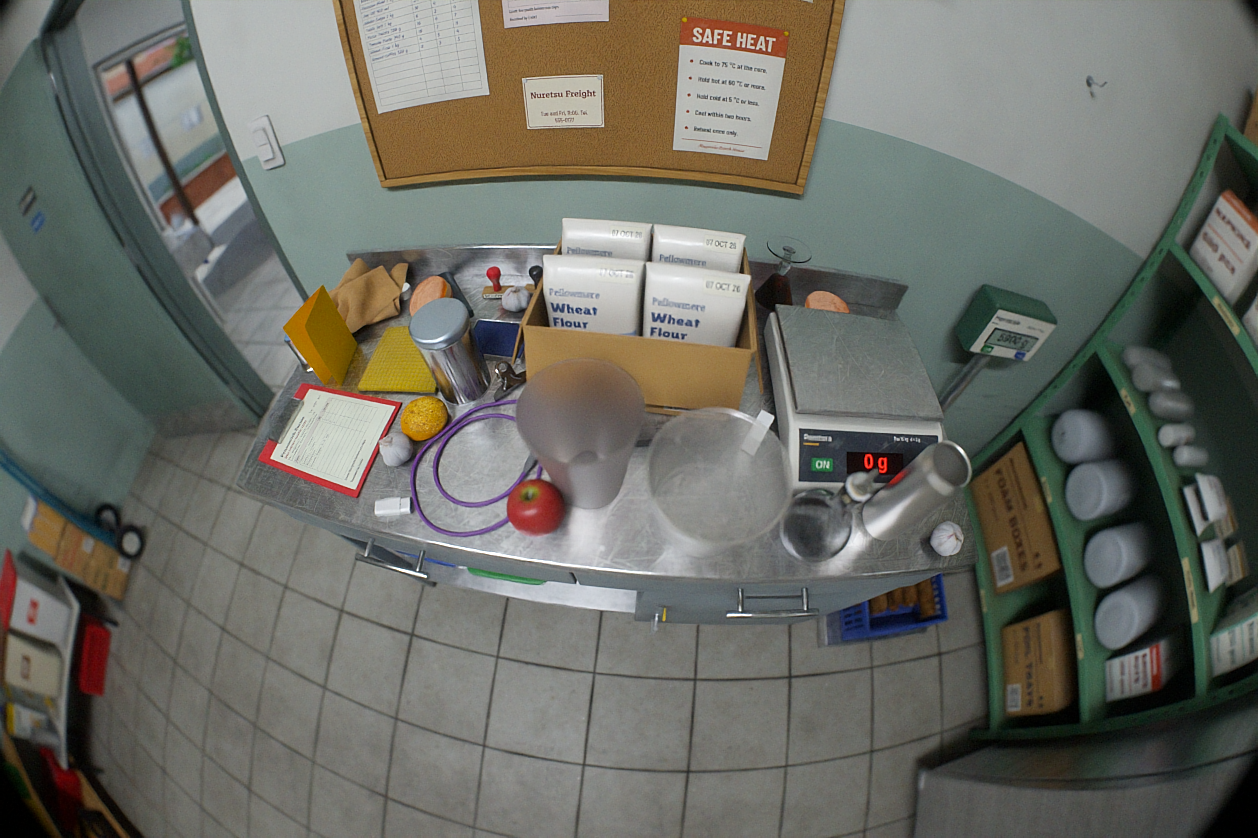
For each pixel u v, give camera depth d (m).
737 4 0.379
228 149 0.524
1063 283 0.599
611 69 0.476
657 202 0.662
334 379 0.630
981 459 1.146
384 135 0.553
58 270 0.498
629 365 0.494
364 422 0.571
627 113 0.530
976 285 0.676
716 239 0.543
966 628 1.022
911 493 0.385
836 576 0.446
